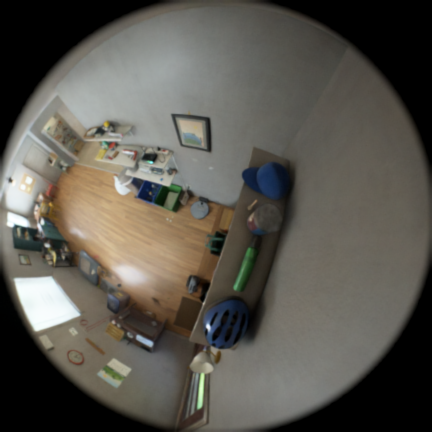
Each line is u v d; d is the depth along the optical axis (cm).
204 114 72.2
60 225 227.7
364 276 11.6
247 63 31.8
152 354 109.1
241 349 39.1
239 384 21.3
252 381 18.6
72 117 178.7
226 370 35.8
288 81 33.5
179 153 127.6
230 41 21.5
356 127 16.1
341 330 10.1
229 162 118.9
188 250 227.3
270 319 35.2
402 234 5.4
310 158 43.5
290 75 29.9
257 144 85.1
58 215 234.8
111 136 90.9
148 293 205.8
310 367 9.5
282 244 51.7
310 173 42.3
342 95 17.6
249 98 52.0
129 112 76.1
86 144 299.4
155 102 66.0
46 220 198.9
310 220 36.7
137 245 226.6
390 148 6.9
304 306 24.1
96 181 259.3
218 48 26.2
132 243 227.1
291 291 32.8
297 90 35.9
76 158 264.6
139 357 91.5
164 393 44.8
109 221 235.8
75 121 200.4
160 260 221.8
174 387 59.8
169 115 78.1
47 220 204.9
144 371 70.0
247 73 37.3
